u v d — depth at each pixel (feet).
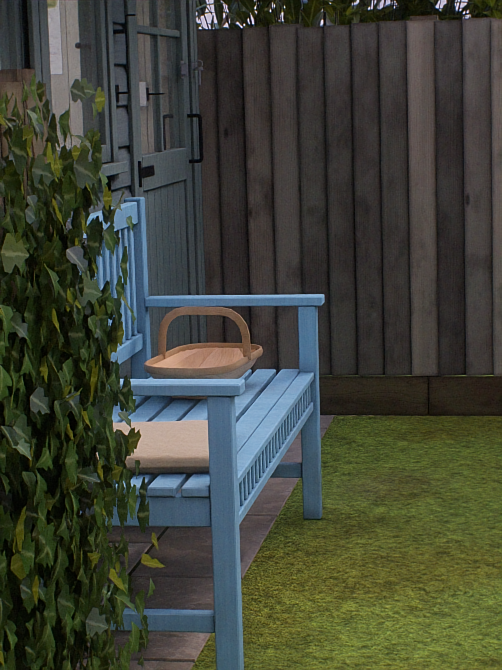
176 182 18.412
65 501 7.696
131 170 16.175
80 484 7.874
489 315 19.772
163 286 17.727
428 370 19.985
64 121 8.153
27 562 6.925
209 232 20.165
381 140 19.622
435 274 19.806
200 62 19.855
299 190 19.922
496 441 18.512
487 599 12.876
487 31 19.265
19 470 7.441
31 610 7.792
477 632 12.112
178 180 18.362
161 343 14.343
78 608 8.129
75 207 8.117
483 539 14.567
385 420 19.856
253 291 20.167
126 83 16.016
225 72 19.821
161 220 17.645
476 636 12.025
